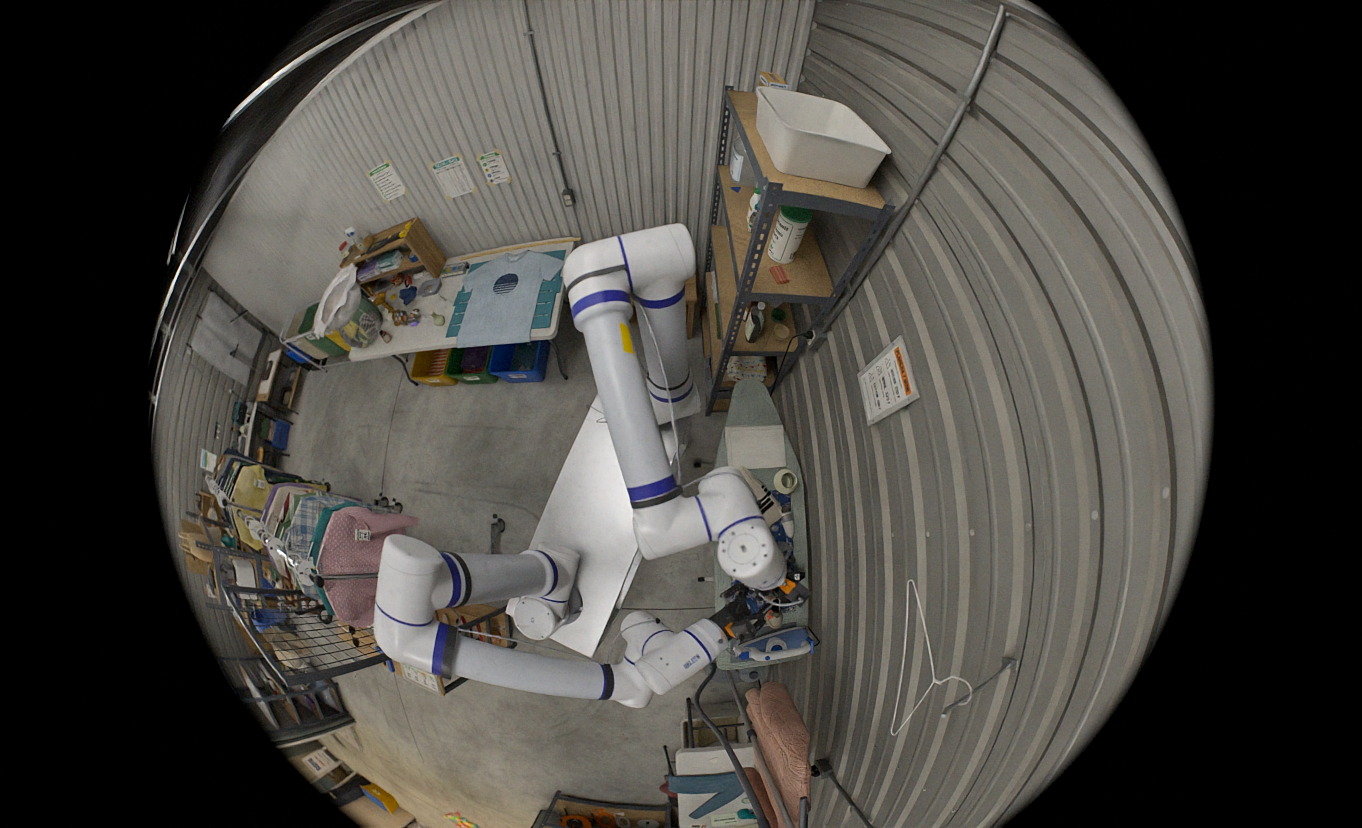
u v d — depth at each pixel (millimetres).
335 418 2140
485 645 482
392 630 344
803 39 714
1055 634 160
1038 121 138
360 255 1353
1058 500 249
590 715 1483
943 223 487
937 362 601
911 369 676
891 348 751
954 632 410
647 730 1456
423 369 2196
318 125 466
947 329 541
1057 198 190
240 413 1218
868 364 872
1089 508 186
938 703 353
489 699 1443
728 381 1768
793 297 1023
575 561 986
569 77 904
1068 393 252
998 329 395
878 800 294
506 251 1828
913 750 328
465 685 1460
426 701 1318
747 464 1271
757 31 714
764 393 1384
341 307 1225
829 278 1044
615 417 609
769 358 1824
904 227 627
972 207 394
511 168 1327
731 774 827
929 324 619
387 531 1001
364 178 999
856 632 804
